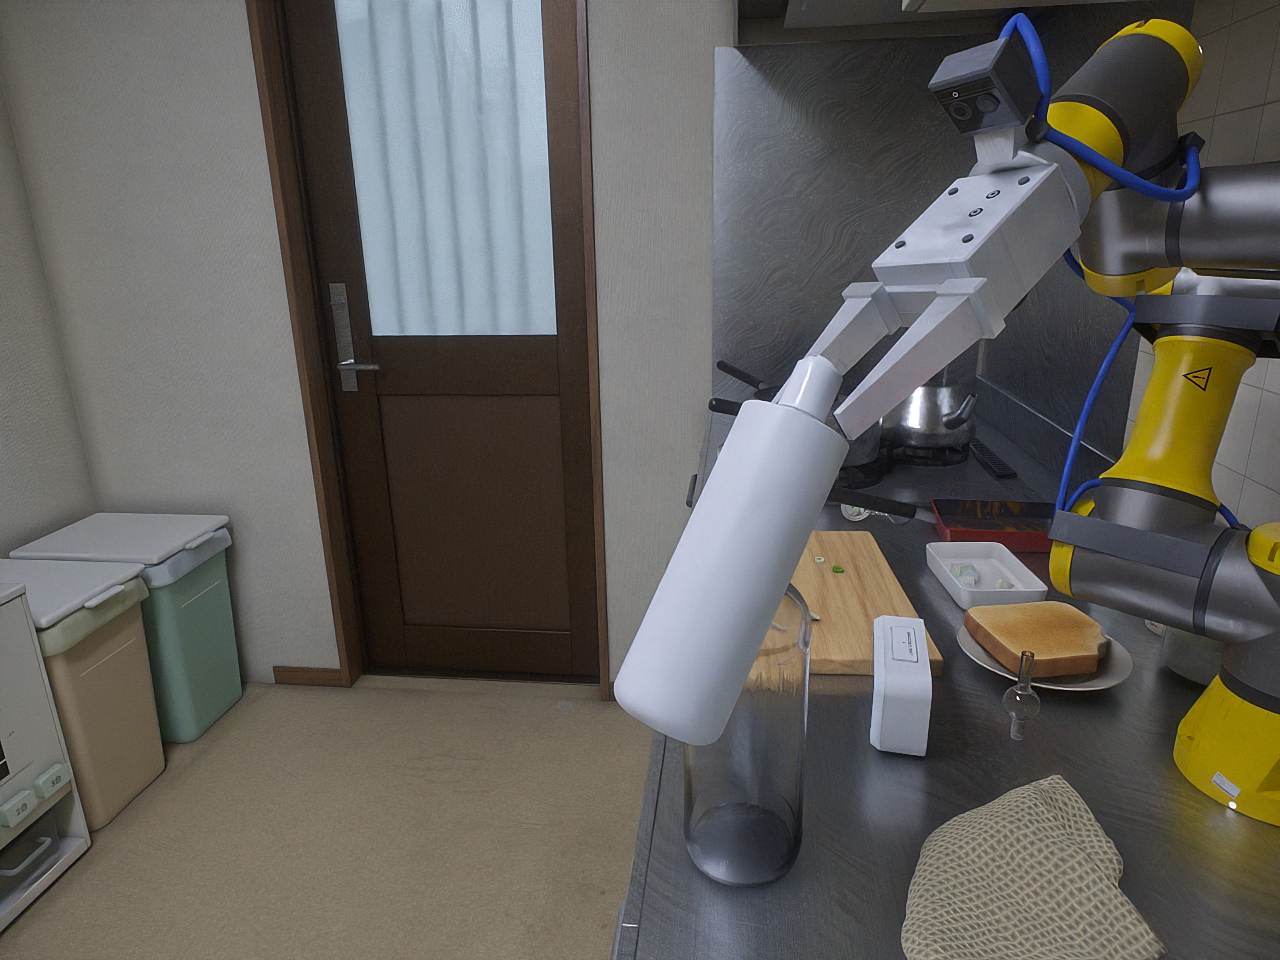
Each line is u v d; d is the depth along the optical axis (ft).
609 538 7.177
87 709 5.905
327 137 6.799
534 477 7.502
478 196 6.837
